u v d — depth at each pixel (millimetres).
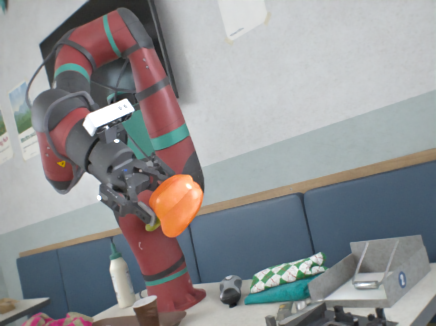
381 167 1619
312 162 1807
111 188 825
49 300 2486
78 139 879
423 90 1499
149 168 876
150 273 1487
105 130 856
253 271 2008
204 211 2218
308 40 1732
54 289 3213
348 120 1682
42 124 916
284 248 1885
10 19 3122
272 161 1929
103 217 2799
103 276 2790
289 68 1804
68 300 3102
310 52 1735
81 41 1275
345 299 1054
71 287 3055
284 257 1889
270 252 1934
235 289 1326
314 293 1129
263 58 1874
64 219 3100
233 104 2012
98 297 2852
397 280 1011
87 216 2912
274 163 1924
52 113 904
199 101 2138
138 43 1269
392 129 1585
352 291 1122
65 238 3133
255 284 1318
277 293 1229
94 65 1292
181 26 2132
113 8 2290
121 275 1725
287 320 995
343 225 1699
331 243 1739
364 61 1608
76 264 2982
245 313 1240
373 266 1210
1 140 3506
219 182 2141
